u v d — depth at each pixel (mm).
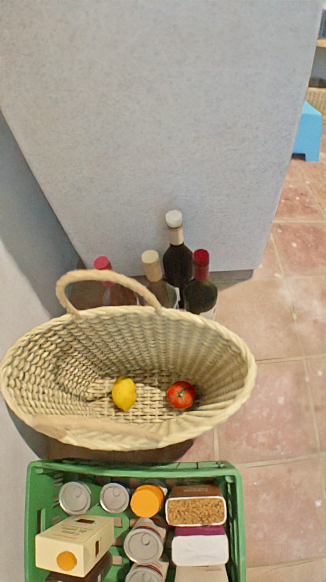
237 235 603
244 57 271
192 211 536
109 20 224
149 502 397
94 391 612
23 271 537
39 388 464
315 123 926
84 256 655
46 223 641
